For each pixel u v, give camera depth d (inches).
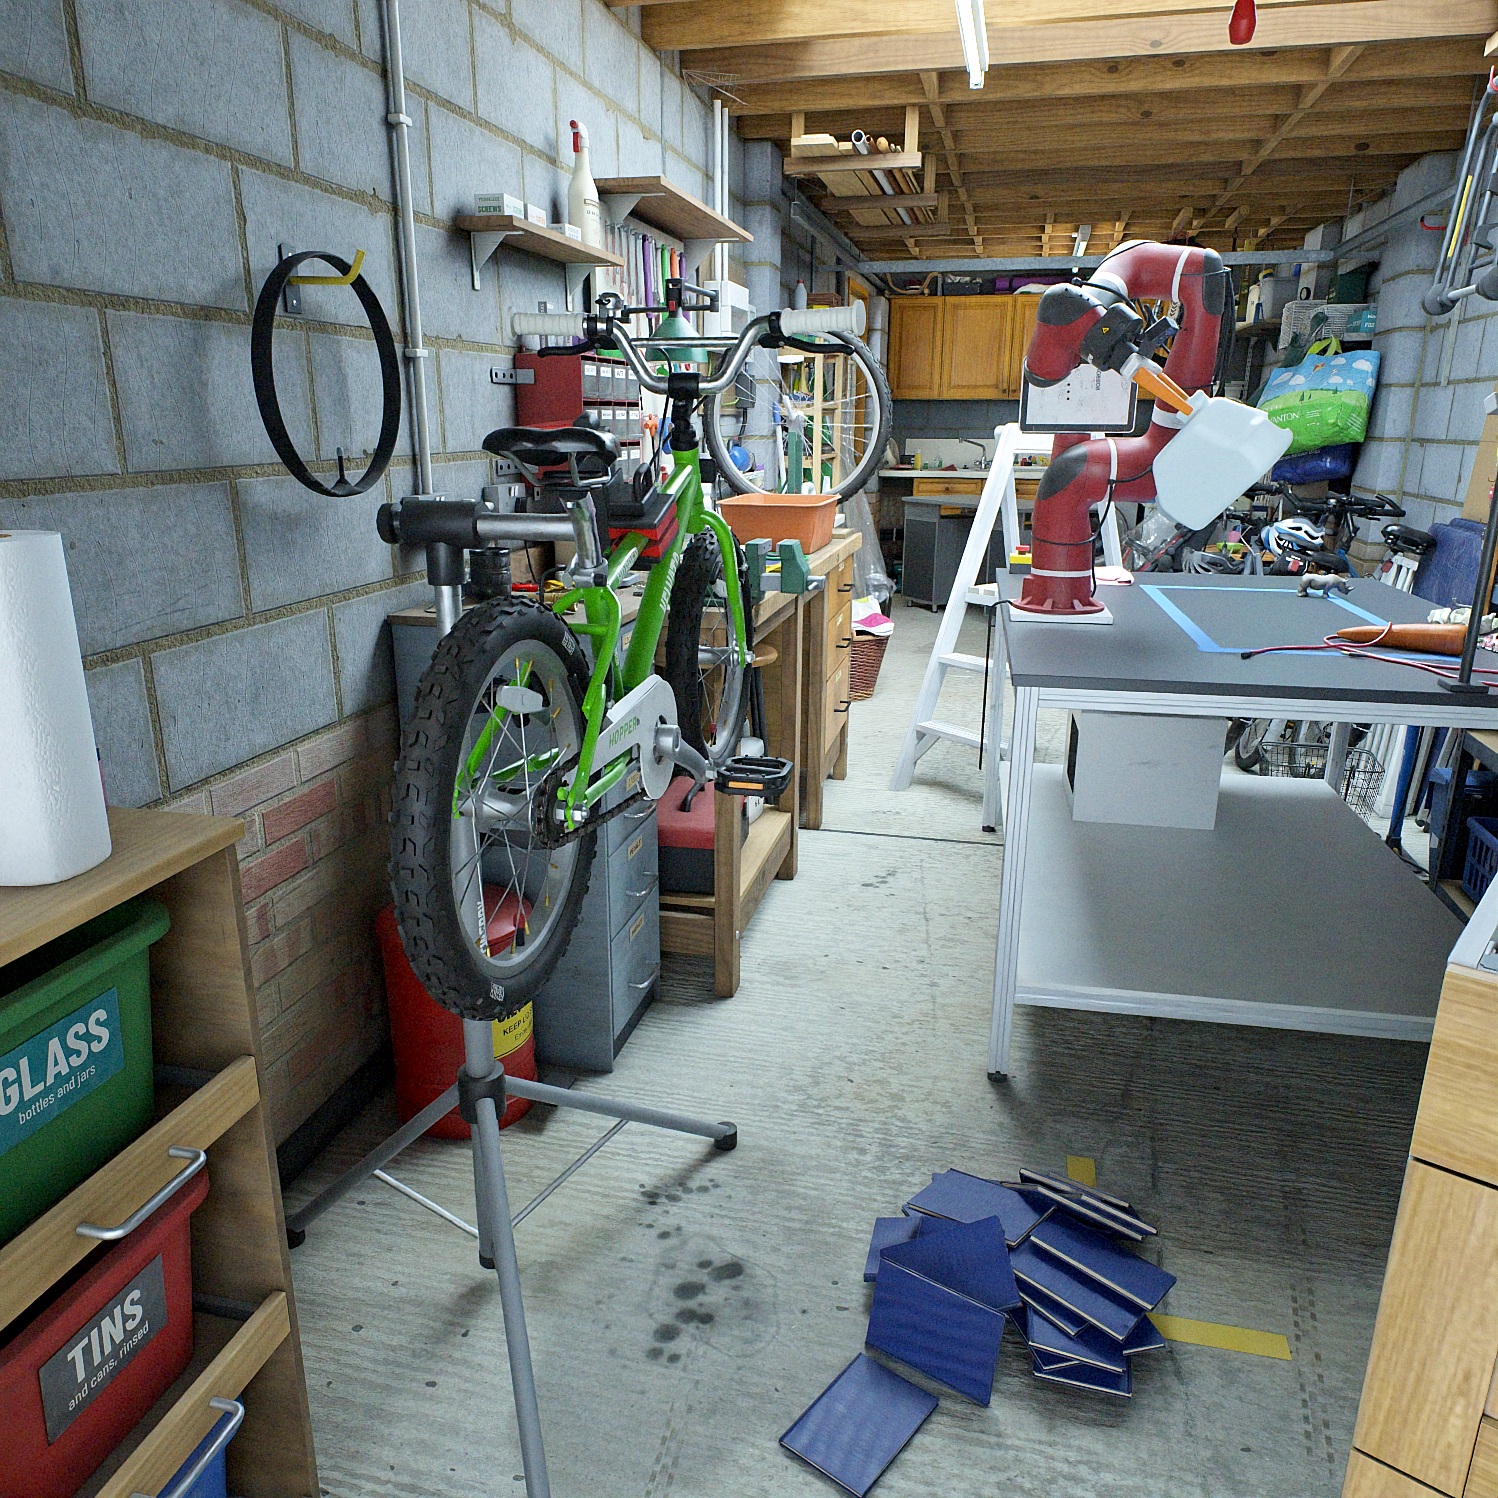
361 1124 86.38
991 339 330.80
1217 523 231.09
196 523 66.03
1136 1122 87.01
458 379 94.97
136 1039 42.71
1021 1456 59.01
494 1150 63.97
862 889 129.68
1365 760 165.19
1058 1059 95.50
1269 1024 86.45
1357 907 102.87
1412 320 191.44
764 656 133.17
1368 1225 76.00
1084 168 210.05
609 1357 65.10
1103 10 123.04
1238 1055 96.21
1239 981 89.27
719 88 162.86
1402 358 193.33
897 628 289.66
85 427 57.77
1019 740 83.99
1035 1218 68.95
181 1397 44.05
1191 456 77.51
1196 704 81.23
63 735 37.19
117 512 60.21
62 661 37.01
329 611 79.46
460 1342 66.11
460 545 57.19
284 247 71.64
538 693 43.23
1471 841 118.01
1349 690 78.32
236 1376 46.40
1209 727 119.17
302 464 70.28
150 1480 41.86
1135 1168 81.68
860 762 177.30
